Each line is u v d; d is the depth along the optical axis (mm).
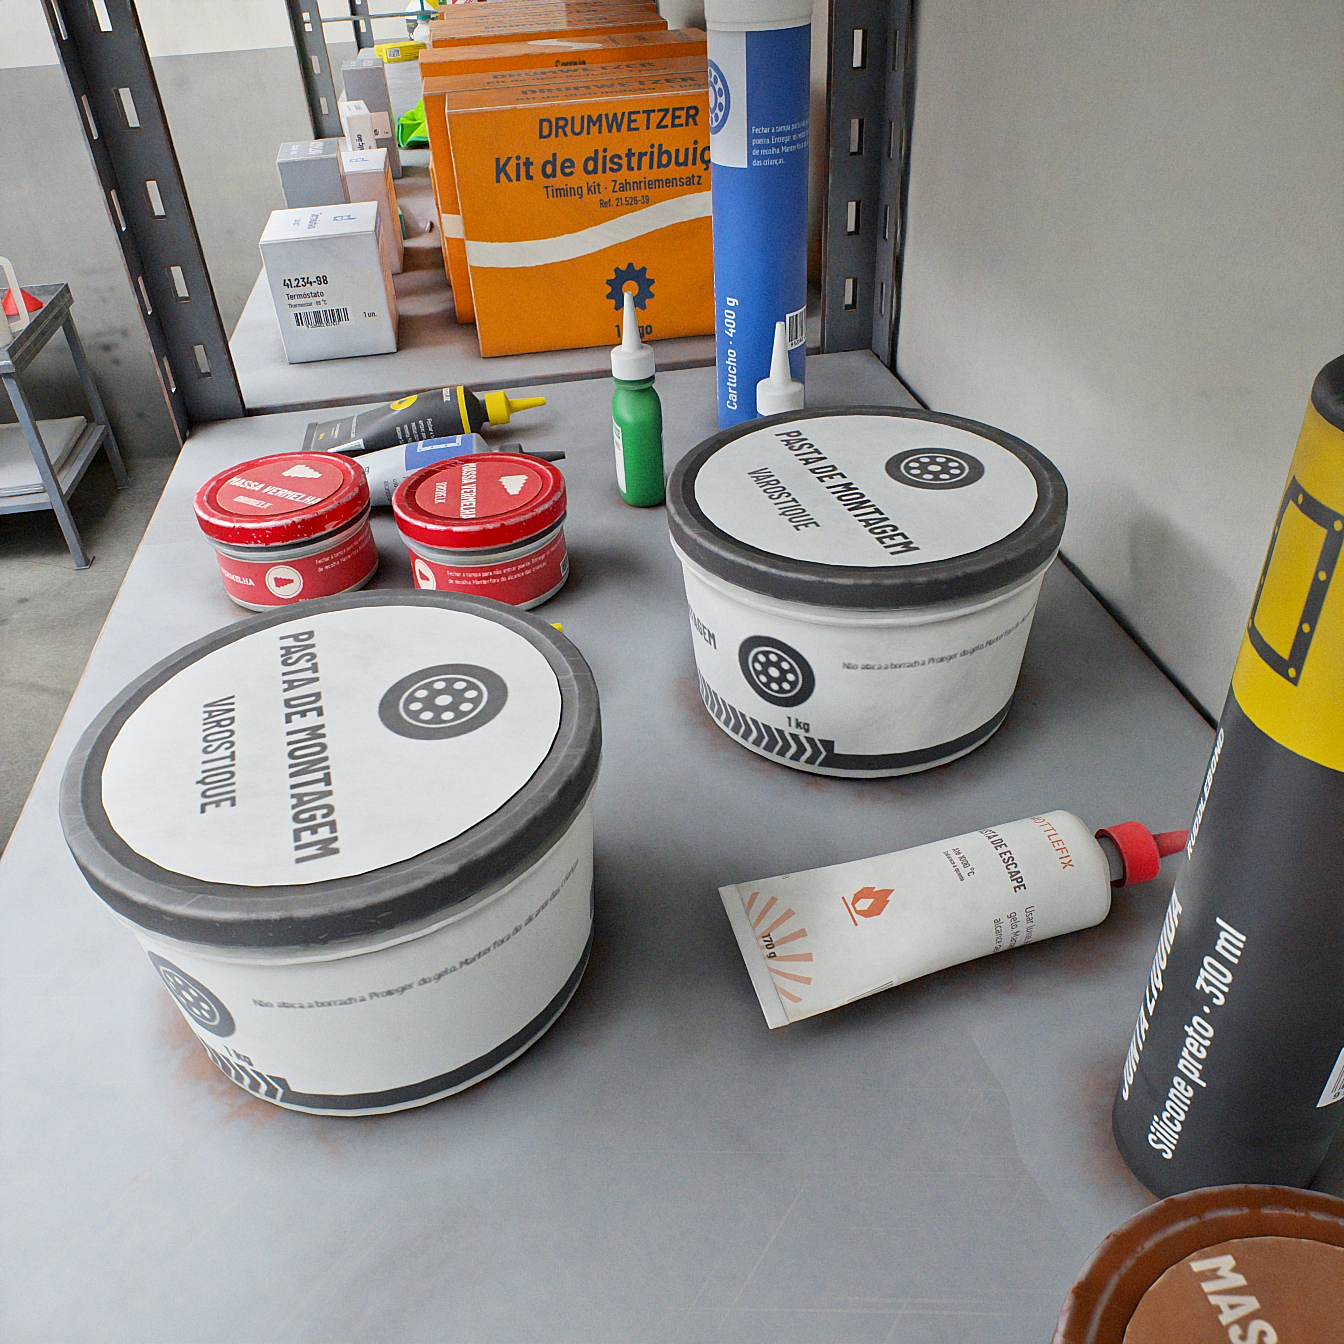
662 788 447
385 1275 297
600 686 504
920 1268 292
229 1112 339
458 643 365
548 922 328
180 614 572
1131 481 515
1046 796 432
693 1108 332
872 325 817
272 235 821
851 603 387
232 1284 297
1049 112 543
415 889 278
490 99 782
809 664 412
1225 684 465
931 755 439
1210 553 463
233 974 292
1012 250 601
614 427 627
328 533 552
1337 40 359
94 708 510
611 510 640
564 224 805
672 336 861
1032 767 446
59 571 3348
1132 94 473
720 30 589
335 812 302
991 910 353
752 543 407
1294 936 239
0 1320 293
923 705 421
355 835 294
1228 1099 271
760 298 657
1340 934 234
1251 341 419
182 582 598
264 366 859
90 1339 288
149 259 717
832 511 424
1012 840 363
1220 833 245
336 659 361
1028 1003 356
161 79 3354
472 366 836
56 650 2999
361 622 378
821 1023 354
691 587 443
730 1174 315
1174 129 448
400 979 298
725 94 604
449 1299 291
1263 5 389
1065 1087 331
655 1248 299
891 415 493
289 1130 333
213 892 281
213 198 3550
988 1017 352
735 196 630
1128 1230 224
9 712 2781
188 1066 353
